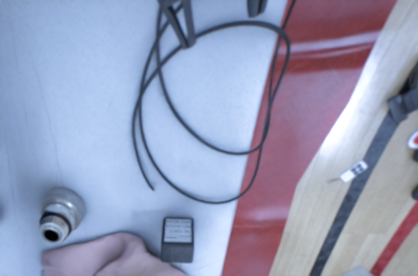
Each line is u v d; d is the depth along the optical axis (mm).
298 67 967
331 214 1270
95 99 359
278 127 1070
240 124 369
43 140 391
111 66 339
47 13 317
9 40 332
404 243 1345
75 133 384
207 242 477
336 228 1310
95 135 384
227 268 1472
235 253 1413
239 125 370
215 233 466
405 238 1329
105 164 406
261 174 1174
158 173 410
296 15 901
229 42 323
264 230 1328
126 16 314
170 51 329
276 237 1349
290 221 1297
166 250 411
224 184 416
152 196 431
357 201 1231
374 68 973
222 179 412
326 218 1282
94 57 335
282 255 1410
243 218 1295
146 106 361
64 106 366
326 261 1420
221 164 399
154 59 333
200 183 416
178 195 429
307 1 888
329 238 1342
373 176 1168
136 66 338
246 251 1403
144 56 332
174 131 376
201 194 426
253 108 358
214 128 373
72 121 375
